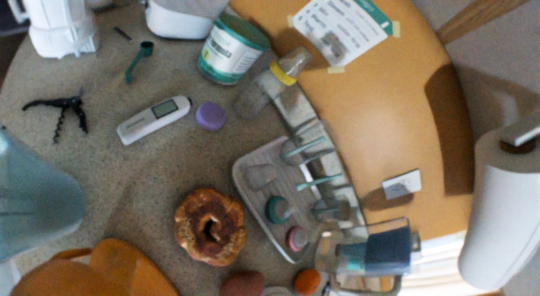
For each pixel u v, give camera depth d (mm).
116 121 127
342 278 326
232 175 217
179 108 188
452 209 145
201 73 268
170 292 83
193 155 204
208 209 157
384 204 305
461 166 123
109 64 121
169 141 183
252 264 188
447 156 151
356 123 297
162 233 129
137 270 70
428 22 80
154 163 157
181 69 236
